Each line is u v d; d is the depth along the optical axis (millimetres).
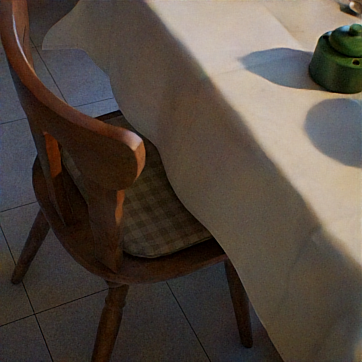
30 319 1617
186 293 1702
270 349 1616
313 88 1095
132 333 1613
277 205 964
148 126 1319
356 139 1020
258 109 1049
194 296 1698
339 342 868
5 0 1085
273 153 985
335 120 1045
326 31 1208
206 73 1102
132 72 1301
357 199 935
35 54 2313
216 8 1232
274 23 1214
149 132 1325
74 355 1563
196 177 1162
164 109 1236
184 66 1136
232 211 1096
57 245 1771
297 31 1202
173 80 1180
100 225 1088
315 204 922
